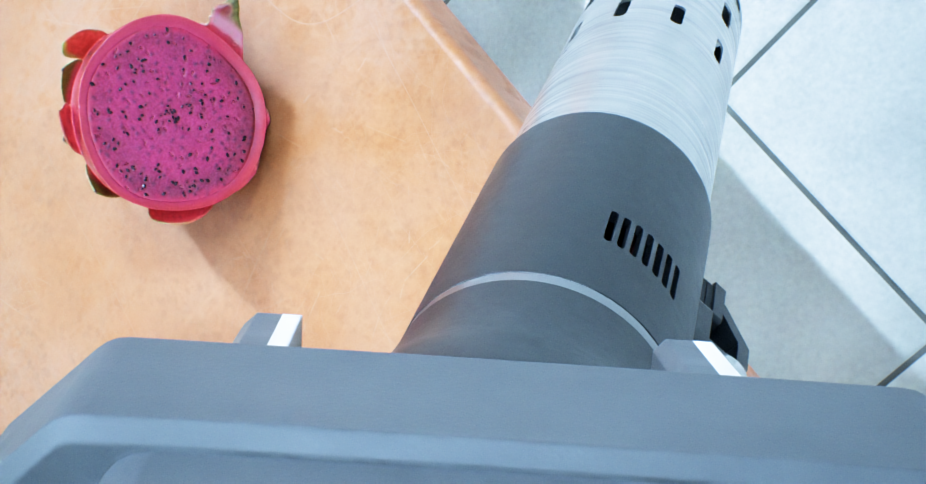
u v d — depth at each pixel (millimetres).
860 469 136
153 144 642
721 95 406
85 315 743
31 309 765
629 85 361
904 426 147
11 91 780
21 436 142
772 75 1323
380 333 641
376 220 644
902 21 1262
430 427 137
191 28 645
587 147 319
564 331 242
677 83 375
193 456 134
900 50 1261
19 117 776
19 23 779
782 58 1318
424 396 145
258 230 682
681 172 328
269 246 678
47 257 760
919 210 1247
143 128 640
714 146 376
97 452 134
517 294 255
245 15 692
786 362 1305
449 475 133
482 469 135
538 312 247
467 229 300
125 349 152
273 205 678
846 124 1284
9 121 780
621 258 276
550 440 136
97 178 662
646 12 417
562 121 337
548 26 1453
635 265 277
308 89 669
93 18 748
